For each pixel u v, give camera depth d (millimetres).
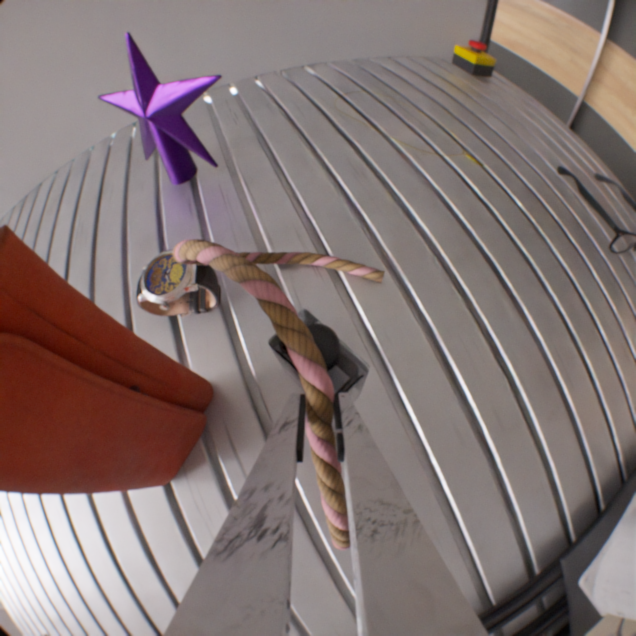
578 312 236
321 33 388
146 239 282
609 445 180
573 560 121
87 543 159
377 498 66
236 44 358
